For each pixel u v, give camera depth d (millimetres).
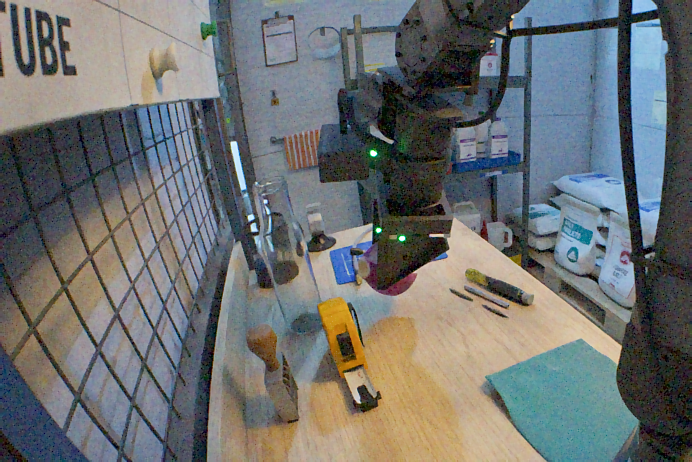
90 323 207
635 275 196
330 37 1551
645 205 2047
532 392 372
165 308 316
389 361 416
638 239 189
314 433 330
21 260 129
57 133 168
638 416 237
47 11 55
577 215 2060
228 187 520
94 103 104
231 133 1598
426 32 258
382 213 364
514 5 223
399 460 310
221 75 716
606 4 2046
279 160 1742
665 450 227
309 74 1600
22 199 130
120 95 131
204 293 462
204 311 429
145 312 266
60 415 143
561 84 2318
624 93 155
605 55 2241
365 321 479
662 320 195
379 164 348
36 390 126
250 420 336
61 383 153
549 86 2287
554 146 2544
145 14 152
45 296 152
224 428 265
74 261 195
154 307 344
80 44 84
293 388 354
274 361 317
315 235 657
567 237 2142
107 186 260
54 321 159
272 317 486
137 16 140
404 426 342
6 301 111
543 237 2361
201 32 320
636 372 226
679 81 143
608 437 327
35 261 144
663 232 187
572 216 2090
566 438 328
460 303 511
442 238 411
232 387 326
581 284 2056
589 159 2746
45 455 61
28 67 53
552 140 2511
